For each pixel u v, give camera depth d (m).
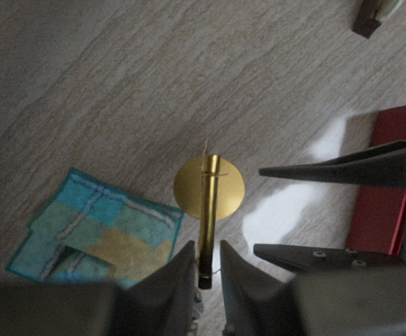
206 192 0.105
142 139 0.272
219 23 0.271
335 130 0.327
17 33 0.224
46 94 0.240
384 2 0.268
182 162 0.287
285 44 0.293
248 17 0.277
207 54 0.274
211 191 0.106
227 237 0.315
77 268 0.235
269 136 0.307
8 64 0.227
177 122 0.279
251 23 0.279
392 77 0.334
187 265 0.098
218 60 0.278
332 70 0.312
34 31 0.227
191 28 0.264
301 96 0.309
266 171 0.128
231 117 0.293
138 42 0.254
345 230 0.354
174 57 0.266
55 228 0.240
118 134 0.265
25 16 0.223
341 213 0.348
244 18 0.276
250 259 0.327
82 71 0.245
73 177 0.256
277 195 0.322
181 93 0.274
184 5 0.258
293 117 0.311
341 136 0.330
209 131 0.289
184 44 0.266
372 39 0.318
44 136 0.246
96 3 0.237
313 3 0.292
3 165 0.240
